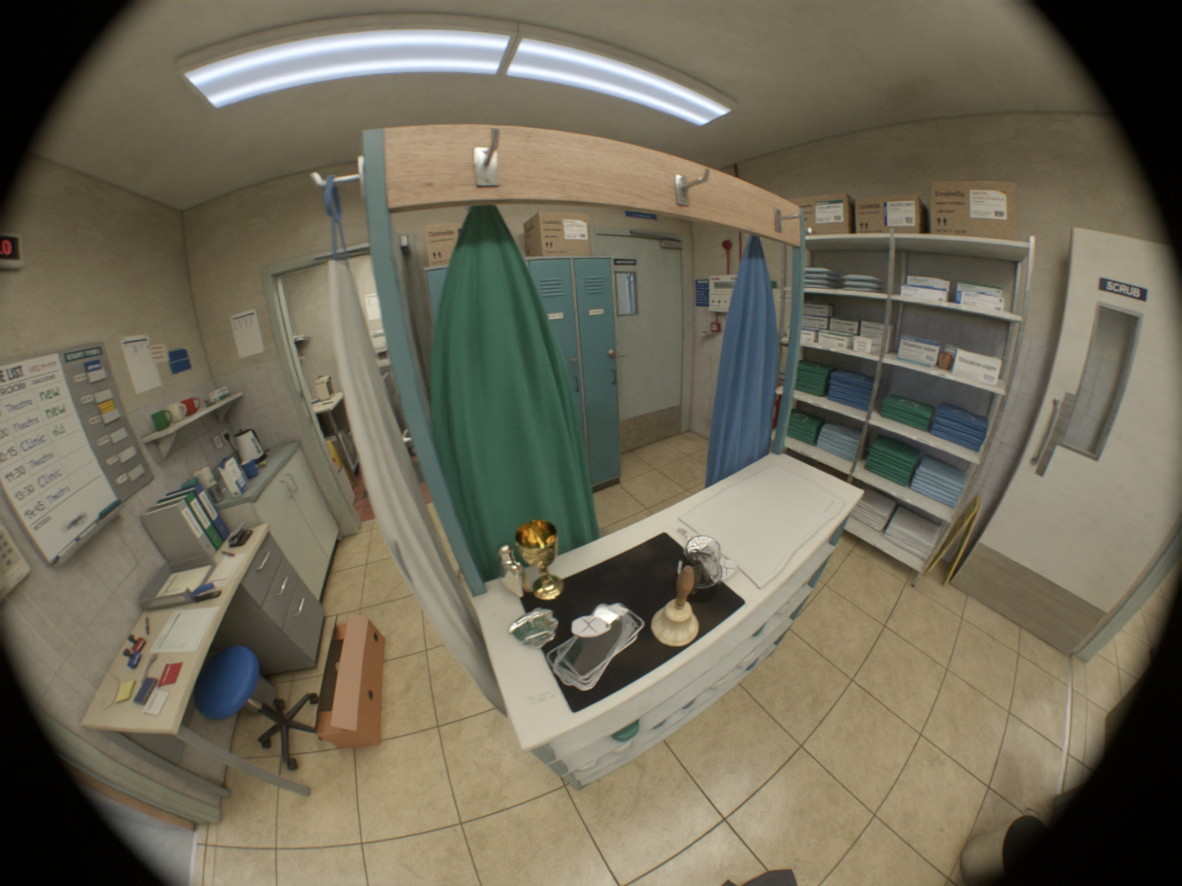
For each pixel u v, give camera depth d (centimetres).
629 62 81.6
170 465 81.9
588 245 186.1
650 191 44.3
